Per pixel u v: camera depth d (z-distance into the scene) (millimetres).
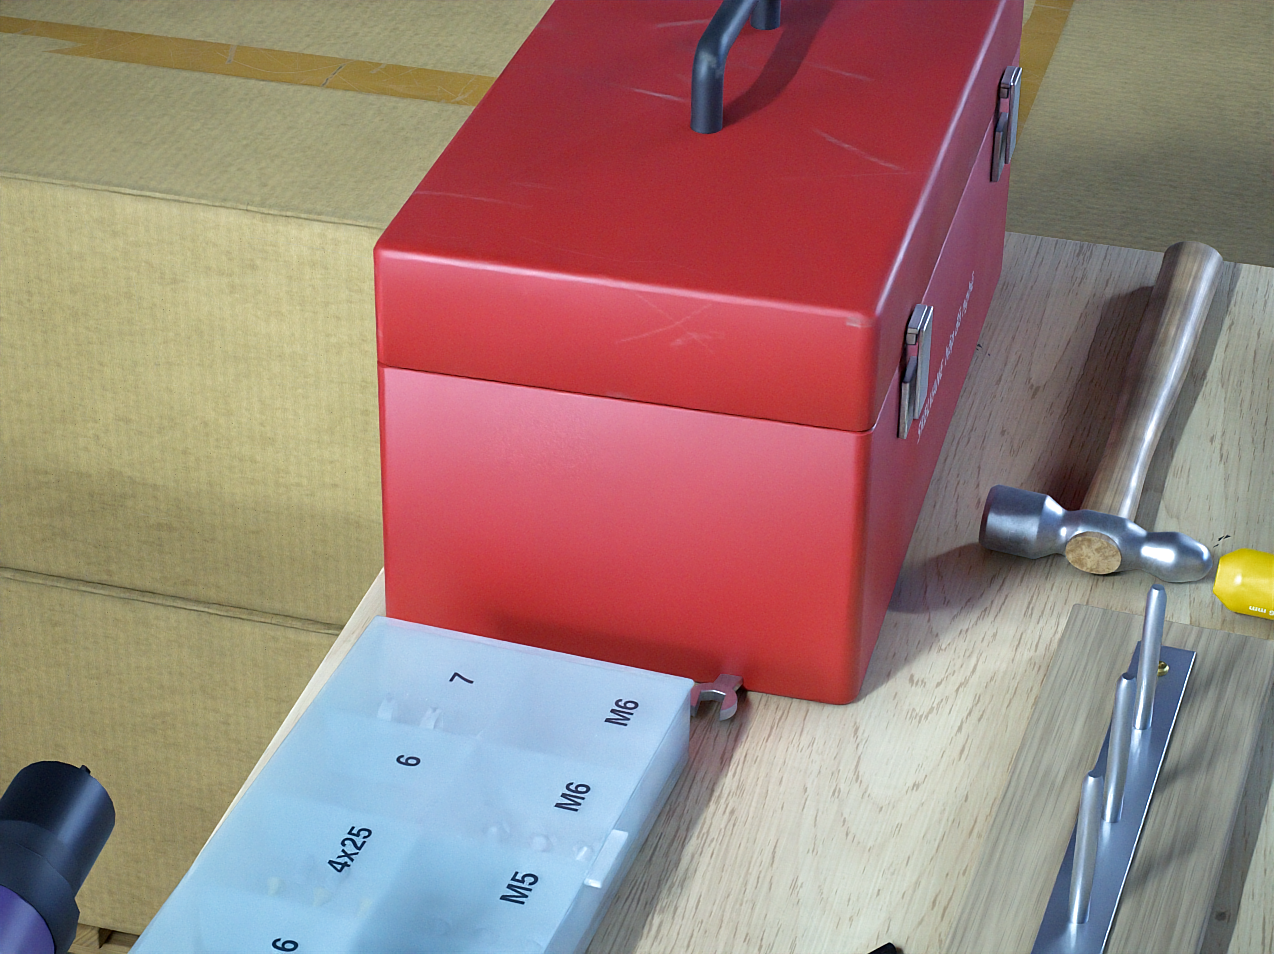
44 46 2013
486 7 2081
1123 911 1133
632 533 1258
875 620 1300
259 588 1962
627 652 1289
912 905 1166
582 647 1294
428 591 1300
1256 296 1602
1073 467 1448
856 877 1180
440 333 1232
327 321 1843
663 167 1287
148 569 1979
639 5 1440
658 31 1413
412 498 1277
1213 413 1494
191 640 2000
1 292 1898
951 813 1216
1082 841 1102
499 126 1320
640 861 1187
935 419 1412
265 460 1907
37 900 855
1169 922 1128
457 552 1285
